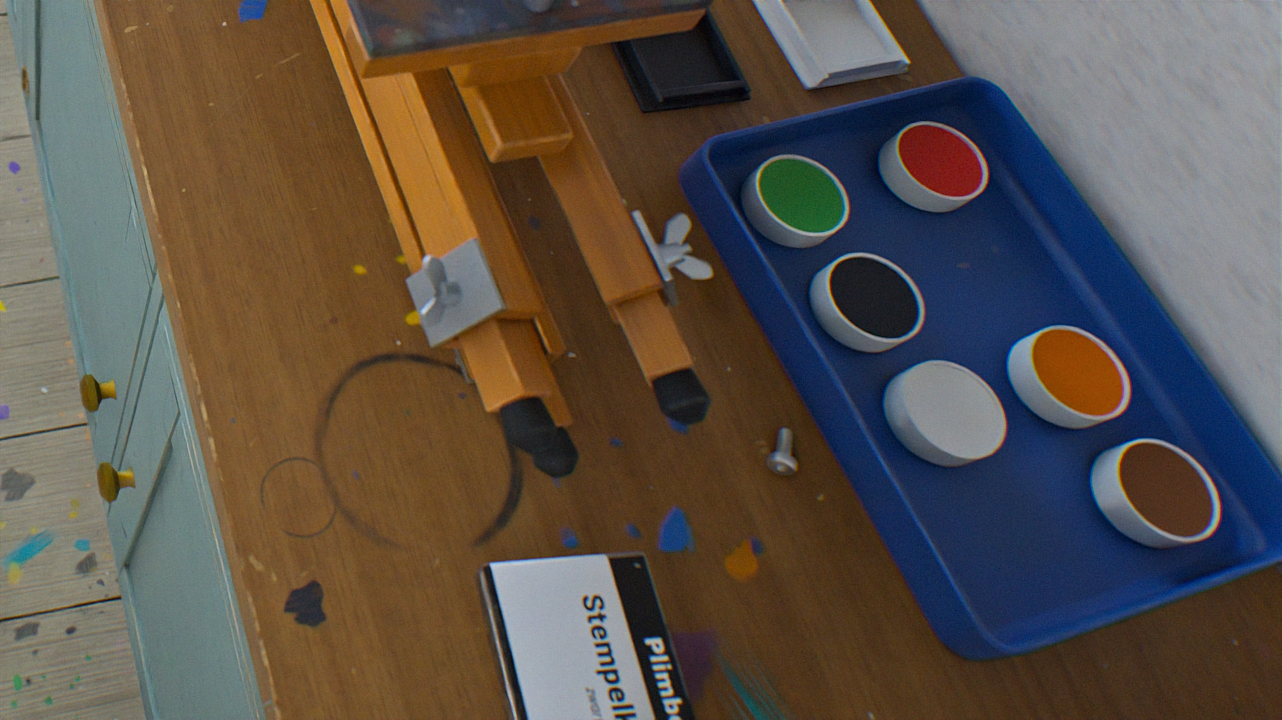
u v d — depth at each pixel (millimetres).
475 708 473
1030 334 553
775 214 565
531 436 435
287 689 475
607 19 451
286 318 554
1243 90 499
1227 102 506
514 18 448
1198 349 533
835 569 502
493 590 480
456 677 479
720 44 625
